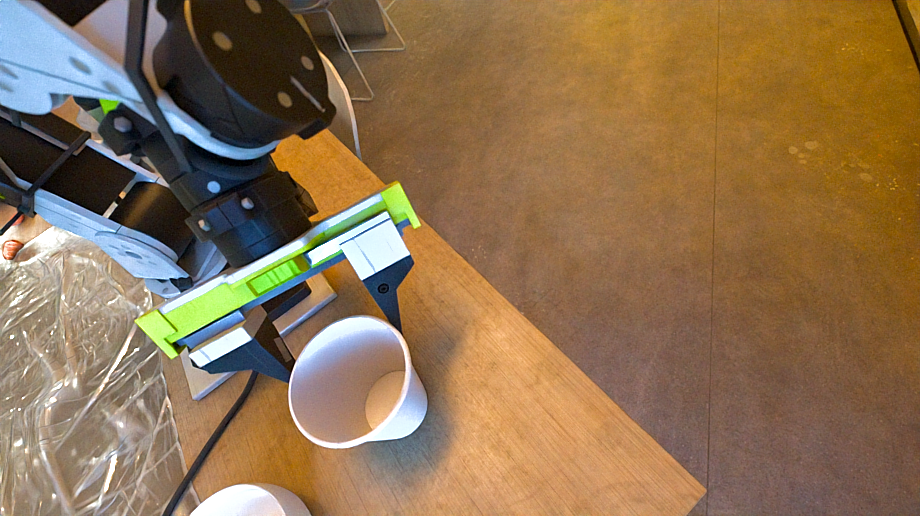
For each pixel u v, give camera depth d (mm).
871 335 931
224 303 227
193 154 172
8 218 650
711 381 951
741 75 1506
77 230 285
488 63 1938
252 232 201
